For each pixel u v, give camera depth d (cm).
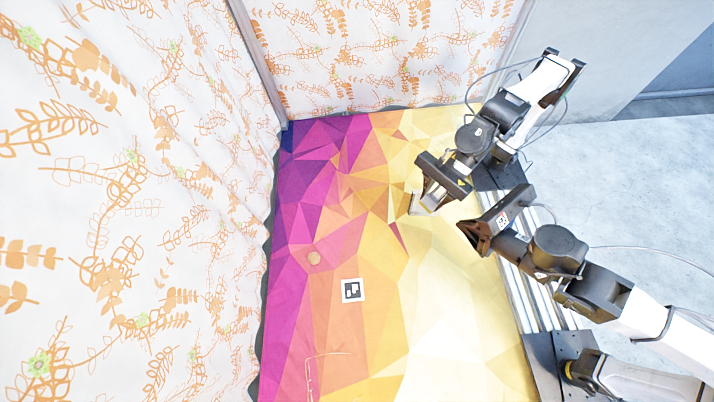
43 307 30.5
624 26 142.9
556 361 73.0
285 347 83.1
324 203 105.7
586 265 45.4
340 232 99.6
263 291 112.1
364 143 118.4
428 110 125.2
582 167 189.1
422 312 85.3
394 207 103.1
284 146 120.4
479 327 82.4
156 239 48.3
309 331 84.8
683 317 143.1
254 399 97.8
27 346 29.1
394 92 121.7
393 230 98.7
